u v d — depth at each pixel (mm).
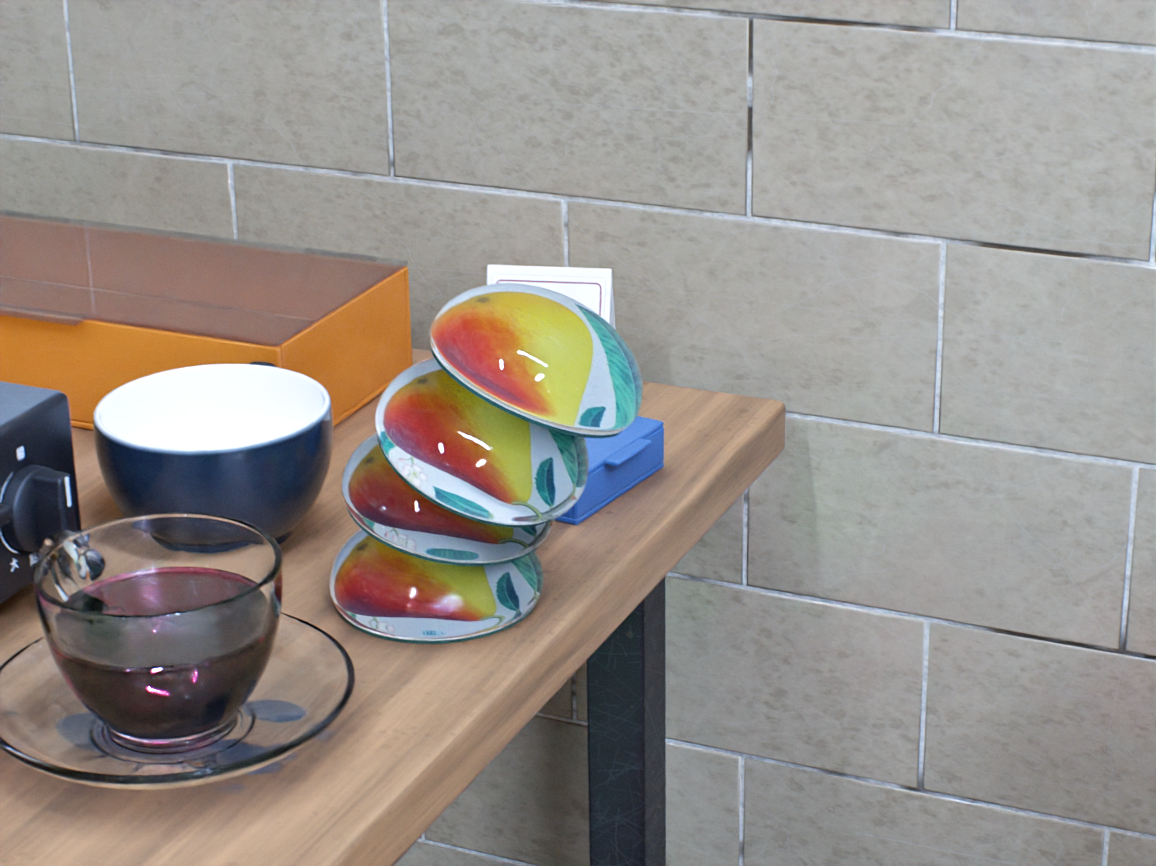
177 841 831
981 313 1178
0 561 970
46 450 988
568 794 1387
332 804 852
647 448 1114
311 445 1028
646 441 1100
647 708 1213
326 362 1167
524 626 980
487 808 1415
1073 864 1267
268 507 1022
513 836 1414
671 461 1138
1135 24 1097
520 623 983
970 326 1182
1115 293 1146
